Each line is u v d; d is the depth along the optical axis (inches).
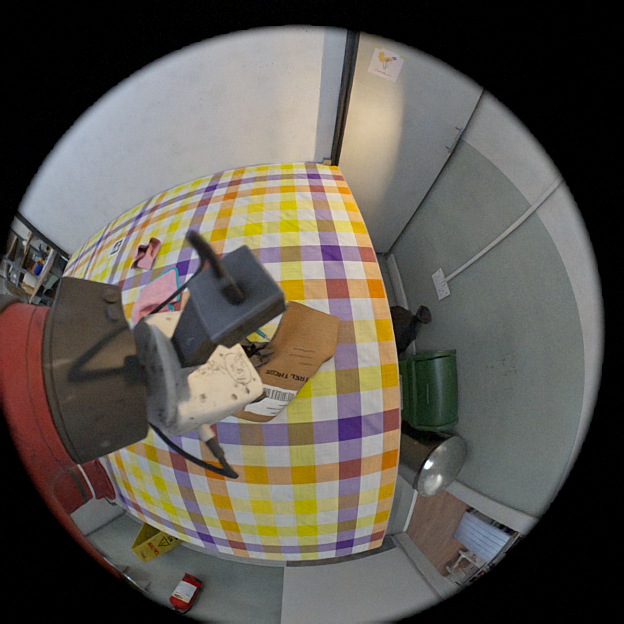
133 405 2.05
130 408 1.97
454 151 10.63
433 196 21.96
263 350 8.74
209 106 6.88
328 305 13.26
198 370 4.20
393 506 30.49
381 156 17.70
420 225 29.28
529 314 8.47
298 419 11.36
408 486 32.20
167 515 7.96
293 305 9.37
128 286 13.78
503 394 12.31
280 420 11.32
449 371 19.42
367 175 22.38
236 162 17.54
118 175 10.04
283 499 9.68
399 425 11.14
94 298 2.08
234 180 17.56
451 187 16.37
